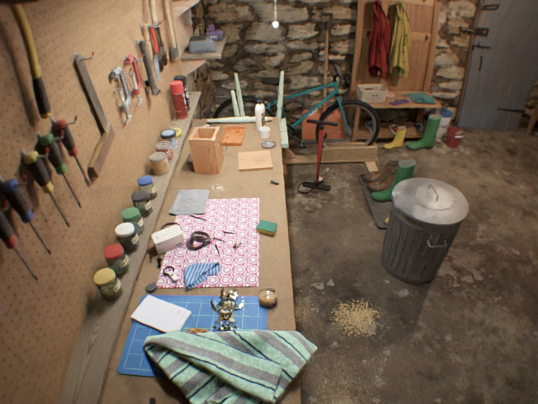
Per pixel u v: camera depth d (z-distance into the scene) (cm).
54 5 76.9
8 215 65.8
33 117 74.2
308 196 312.4
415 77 363.9
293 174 340.2
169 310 119.4
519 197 298.6
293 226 282.9
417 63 353.7
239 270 132.7
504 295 218.5
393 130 374.4
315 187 319.4
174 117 195.3
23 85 68.9
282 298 122.7
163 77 177.5
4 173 64.4
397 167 312.3
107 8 108.8
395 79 366.5
